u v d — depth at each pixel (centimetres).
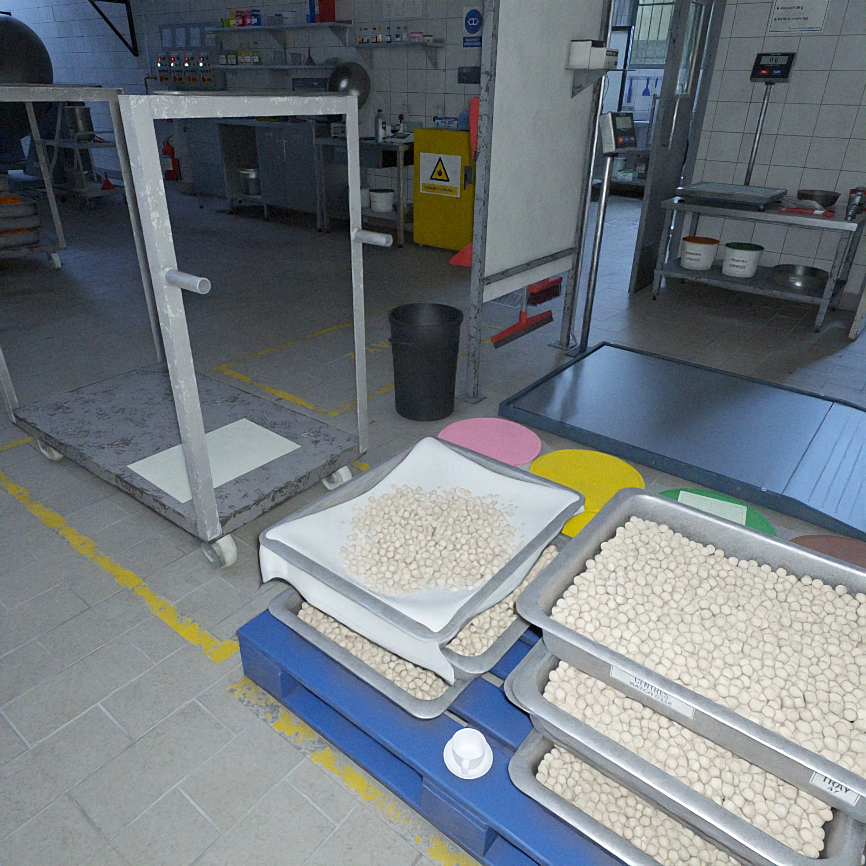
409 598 119.6
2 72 649.5
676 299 429.5
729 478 220.7
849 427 260.4
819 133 390.3
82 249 523.5
